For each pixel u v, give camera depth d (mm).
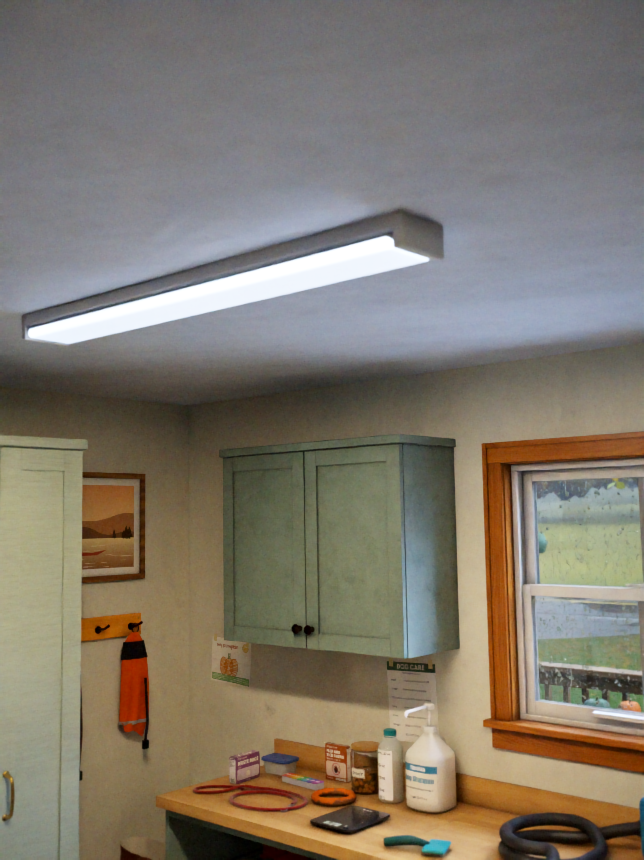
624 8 1027
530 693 3246
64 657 3169
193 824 3541
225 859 3642
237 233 1794
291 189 1561
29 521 3119
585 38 1089
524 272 2115
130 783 4025
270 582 3566
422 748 3239
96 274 2073
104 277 2099
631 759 2930
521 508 3338
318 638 3385
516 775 3199
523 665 3253
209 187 1546
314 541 3423
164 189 1553
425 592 3245
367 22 1044
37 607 3118
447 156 1431
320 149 1396
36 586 3121
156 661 4169
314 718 3797
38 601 3122
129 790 4019
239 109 1257
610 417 3053
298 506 3484
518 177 1525
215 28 1052
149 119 1284
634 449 2980
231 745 4095
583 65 1153
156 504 4231
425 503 3283
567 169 1494
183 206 1637
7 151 1388
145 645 4132
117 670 4017
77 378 3541
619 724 3037
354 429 3747
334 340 2874
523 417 3258
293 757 3719
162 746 4160
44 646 3127
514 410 3283
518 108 1269
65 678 3167
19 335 2725
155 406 4267
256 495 3642
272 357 3154
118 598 4046
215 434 4278
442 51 1112
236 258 1941
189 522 4359
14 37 1066
